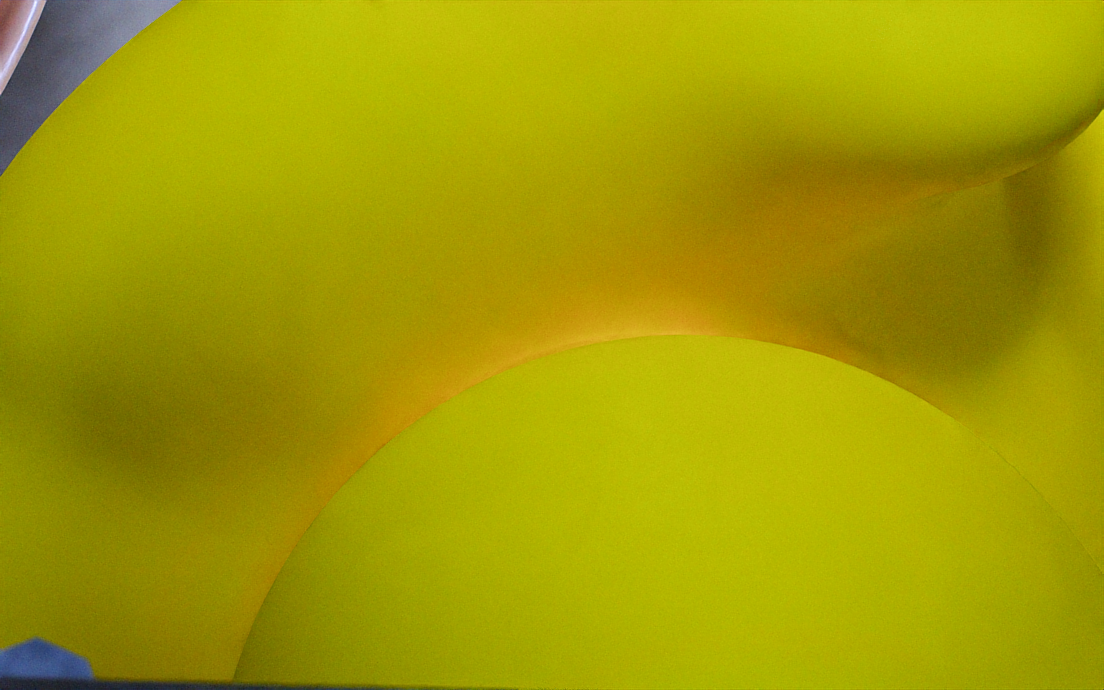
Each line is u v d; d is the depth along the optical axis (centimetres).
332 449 15.1
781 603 11.9
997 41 14.5
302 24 15.2
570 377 13.7
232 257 14.9
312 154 14.9
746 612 11.9
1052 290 15.9
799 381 13.5
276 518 15.3
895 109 14.3
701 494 12.5
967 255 15.7
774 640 11.8
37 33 41.3
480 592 12.3
